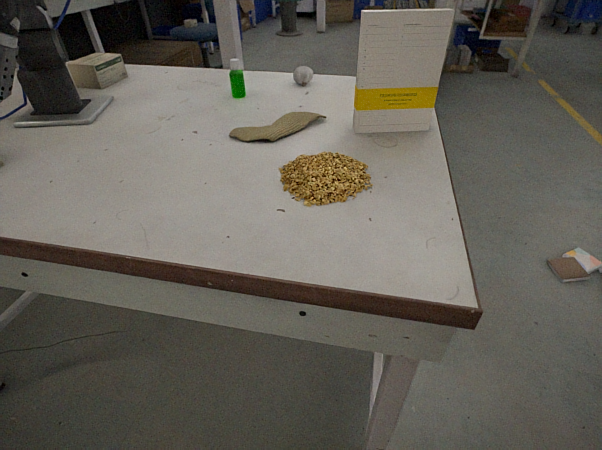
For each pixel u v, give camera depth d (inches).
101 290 19.54
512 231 62.45
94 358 43.79
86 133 26.95
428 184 21.15
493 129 95.80
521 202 69.30
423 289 14.84
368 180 21.52
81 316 48.68
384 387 21.53
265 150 24.60
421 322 15.80
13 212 19.14
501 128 96.30
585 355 43.91
